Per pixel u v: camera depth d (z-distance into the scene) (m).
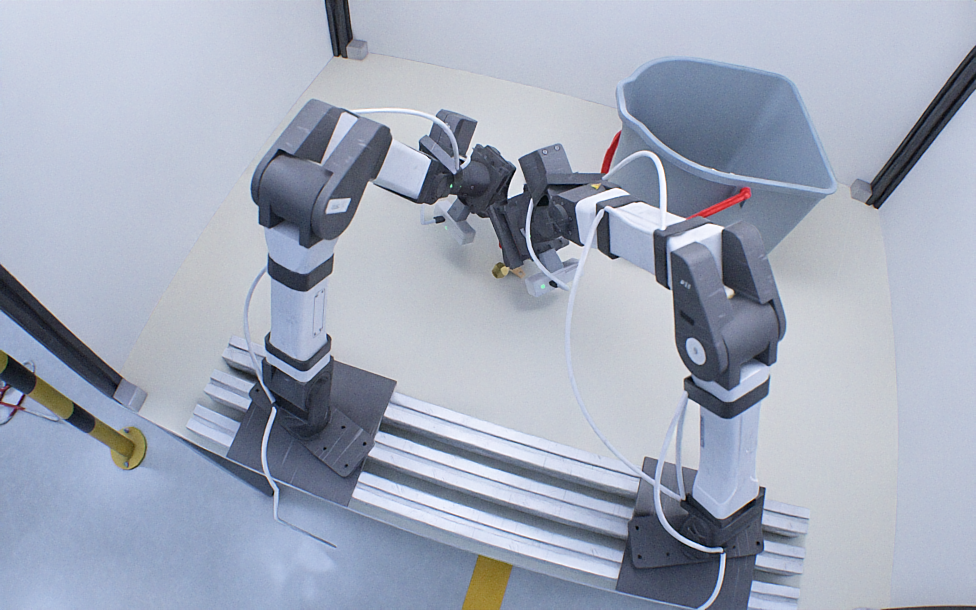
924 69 0.841
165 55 0.711
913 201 0.976
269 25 0.951
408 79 1.212
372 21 1.177
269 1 0.918
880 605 0.700
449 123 0.748
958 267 0.785
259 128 1.053
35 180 0.542
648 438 0.833
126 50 0.625
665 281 0.520
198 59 0.793
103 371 0.728
